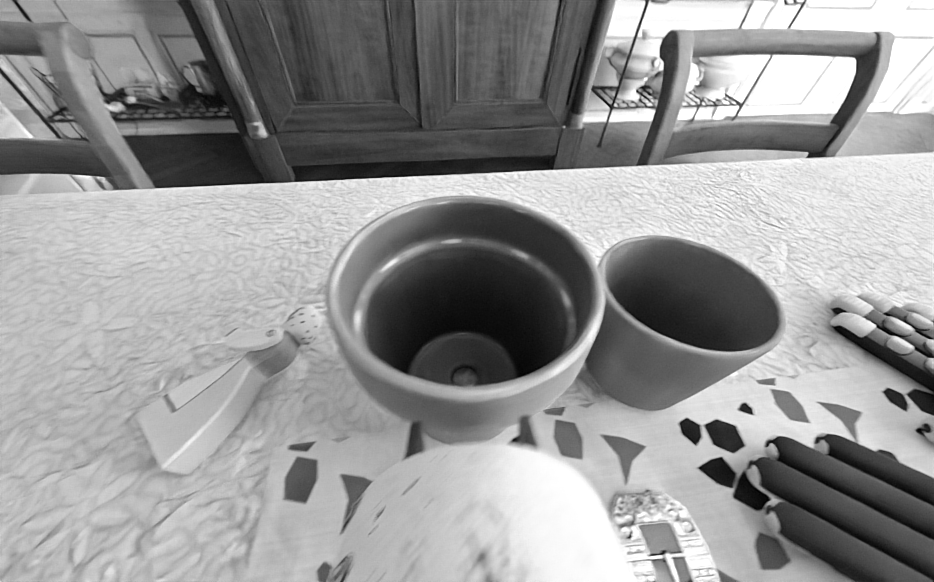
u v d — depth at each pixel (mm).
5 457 223
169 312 302
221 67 1326
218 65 1397
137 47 1726
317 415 248
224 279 329
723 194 458
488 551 68
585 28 1430
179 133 2030
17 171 455
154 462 224
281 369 258
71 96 393
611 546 79
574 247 193
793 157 2116
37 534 197
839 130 557
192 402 220
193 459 214
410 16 1311
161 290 317
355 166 1859
